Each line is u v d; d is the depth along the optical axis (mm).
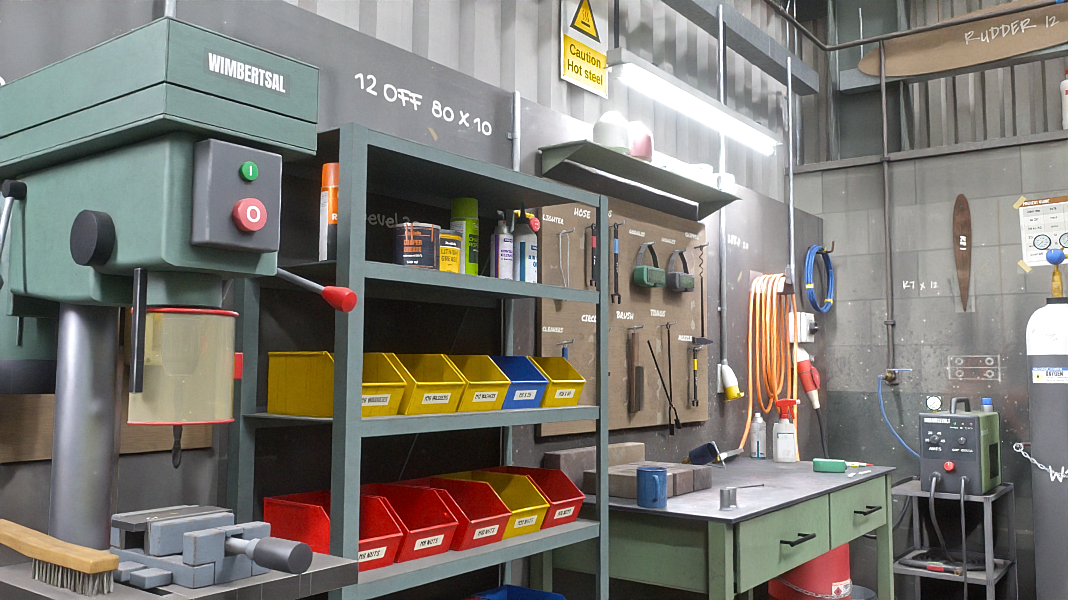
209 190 999
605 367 2176
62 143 1100
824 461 3031
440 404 1765
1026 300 3946
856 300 4393
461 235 1901
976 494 3531
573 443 2648
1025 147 3991
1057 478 3390
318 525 1599
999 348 3996
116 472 1253
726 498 2222
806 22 4862
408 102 2151
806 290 4198
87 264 1059
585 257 2700
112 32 1564
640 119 3478
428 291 2159
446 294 2213
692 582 2190
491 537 1871
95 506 1196
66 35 1499
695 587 2184
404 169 1907
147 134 1030
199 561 969
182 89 983
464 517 1794
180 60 981
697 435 3297
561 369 2210
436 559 1721
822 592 3417
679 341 3163
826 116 4768
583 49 3146
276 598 1010
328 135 1630
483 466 2311
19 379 1260
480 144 2362
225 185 1015
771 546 2287
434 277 1708
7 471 1395
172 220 1001
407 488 1873
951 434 3601
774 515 2312
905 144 4345
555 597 2174
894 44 4349
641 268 2880
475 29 2688
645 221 3006
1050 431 3418
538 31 3018
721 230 3510
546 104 2995
